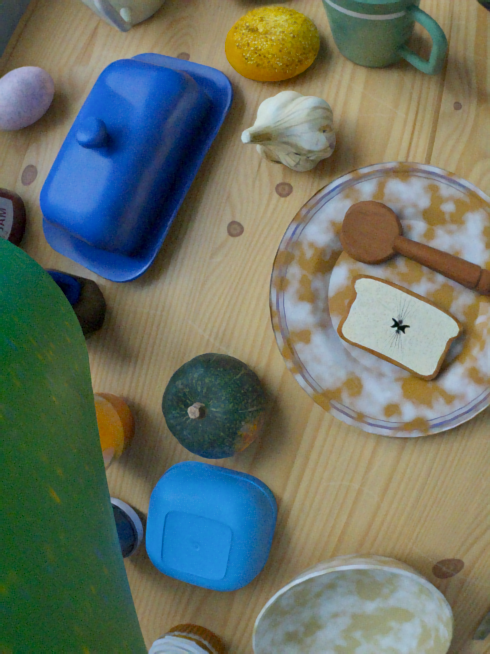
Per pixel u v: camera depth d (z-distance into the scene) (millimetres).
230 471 346
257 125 281
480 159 298
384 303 303
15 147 399
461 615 304
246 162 342
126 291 369
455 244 301
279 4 331
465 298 300
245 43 306
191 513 312
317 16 324
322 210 314
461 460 307
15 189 398
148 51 362
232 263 347
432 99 305
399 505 319
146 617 375
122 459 374
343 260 322
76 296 328
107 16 295
